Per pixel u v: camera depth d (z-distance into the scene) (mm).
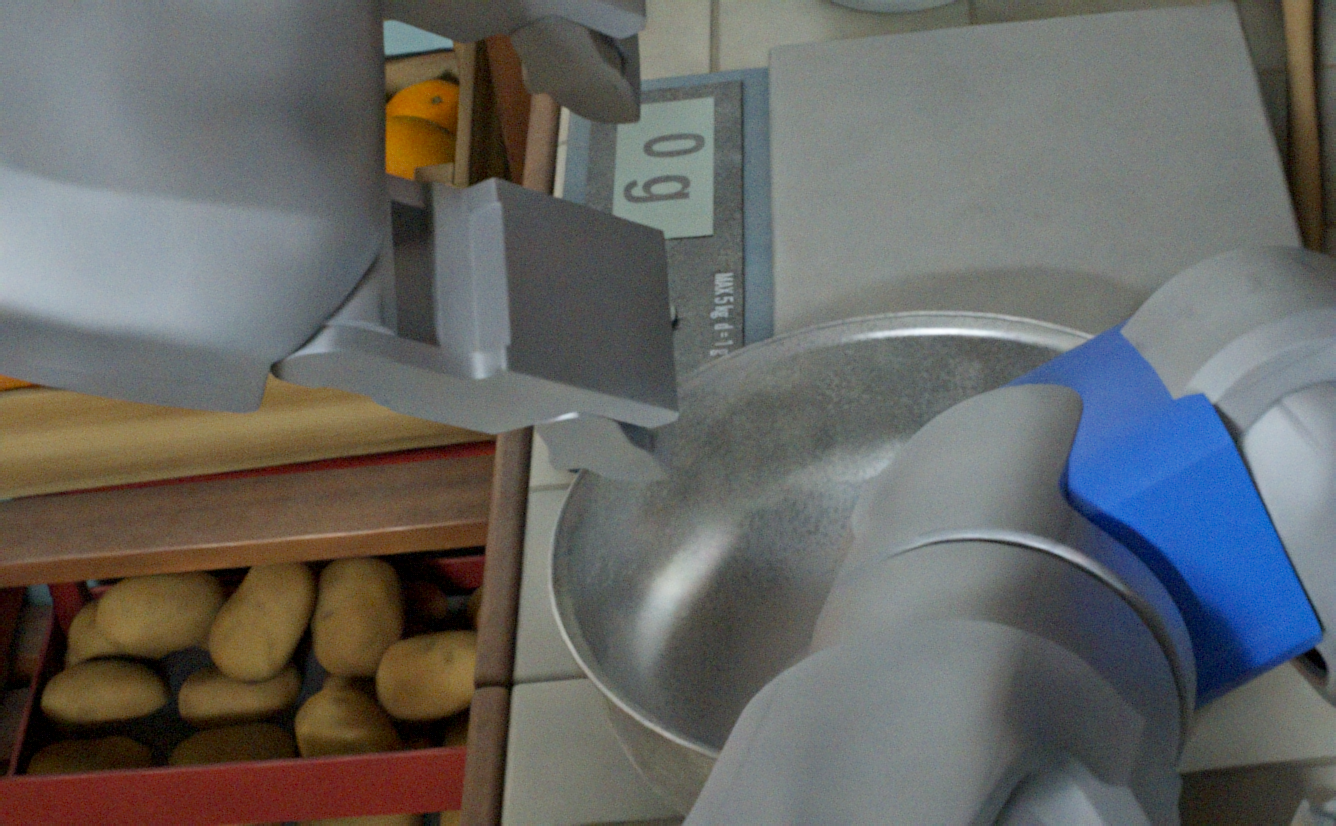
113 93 350
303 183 354
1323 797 793
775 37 1142
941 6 1144
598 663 771
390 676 1870
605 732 853
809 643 865
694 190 1009
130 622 1947
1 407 1598
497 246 381
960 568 436
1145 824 399
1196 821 793
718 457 867
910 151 997
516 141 1426
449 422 396
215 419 1606
